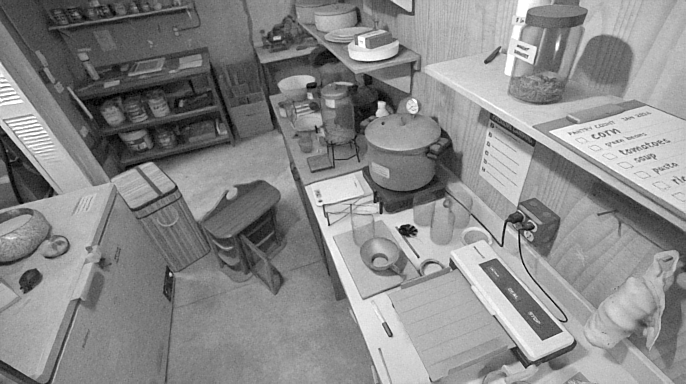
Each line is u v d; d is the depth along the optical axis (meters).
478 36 1.041
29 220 1.418
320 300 2.118
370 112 1.780
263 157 3.530
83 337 1.273
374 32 1.408
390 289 1.091
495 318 0.932
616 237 0.785
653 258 0.716
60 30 3.000
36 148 2.745
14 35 2.485
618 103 0.638
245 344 1.940
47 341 1.110
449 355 0.864
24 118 2.592
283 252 2.464
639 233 0.730
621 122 0.583
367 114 1.820
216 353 1.916
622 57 0.664
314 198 1.465
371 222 1.339
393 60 1.382
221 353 1.913
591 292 0.899
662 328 0.740
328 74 2.347
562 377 0.840
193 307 2.171
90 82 3.176
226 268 2.331
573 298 0.940
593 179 0.800
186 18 3.401
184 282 2.338
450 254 1.084
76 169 2.915
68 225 1.579
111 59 3.399
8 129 2.607
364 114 1.774
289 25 3.036
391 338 0.964
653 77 0.623
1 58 2.395
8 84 2.434
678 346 0.718
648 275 0.674
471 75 0.824
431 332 0.916
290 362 1.834
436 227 1.283
